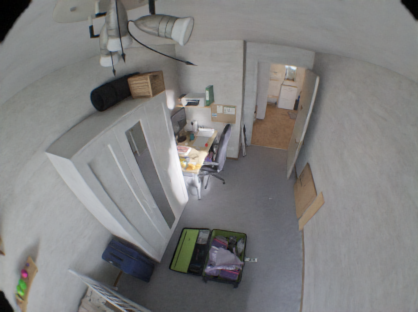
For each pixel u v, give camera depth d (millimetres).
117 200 1095
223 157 2603
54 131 824
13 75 148
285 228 2278
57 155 690
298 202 2492
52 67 504
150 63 1799
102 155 906
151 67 1846
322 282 1182
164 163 1756
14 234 423
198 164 2354
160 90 1454
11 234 390
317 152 2158
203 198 2795
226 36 1434
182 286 1687
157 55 1882
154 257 1725
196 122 3099
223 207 2642
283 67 5144
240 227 2349
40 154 724
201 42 2111
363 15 127
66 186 1003
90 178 818
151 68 1853
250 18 486
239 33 1099
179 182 2265
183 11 363
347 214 1160
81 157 733
